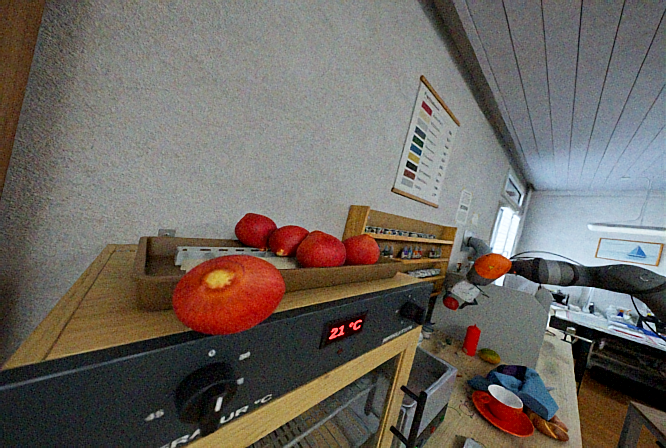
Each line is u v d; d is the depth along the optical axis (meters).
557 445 0.598
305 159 0.552
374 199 0.771
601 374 2.069
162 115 0.356
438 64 0.893
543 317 0.916
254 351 0.165
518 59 0.903
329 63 0.549
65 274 0.317
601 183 2.259
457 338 1.134
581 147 1.564
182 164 0.386
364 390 0.360
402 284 0.348
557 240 2.761
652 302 0.672
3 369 0.098
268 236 0.353
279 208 0.529
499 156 1.763
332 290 0.269
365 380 0.441
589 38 0.774
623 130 1.290
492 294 1.058
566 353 1.154
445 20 0.857
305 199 0.575
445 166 1.105
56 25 0.274
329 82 0.559
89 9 0.289
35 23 0.250
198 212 0.416
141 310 0.161
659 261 2.198
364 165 0.704
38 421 0.097
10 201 0.275
